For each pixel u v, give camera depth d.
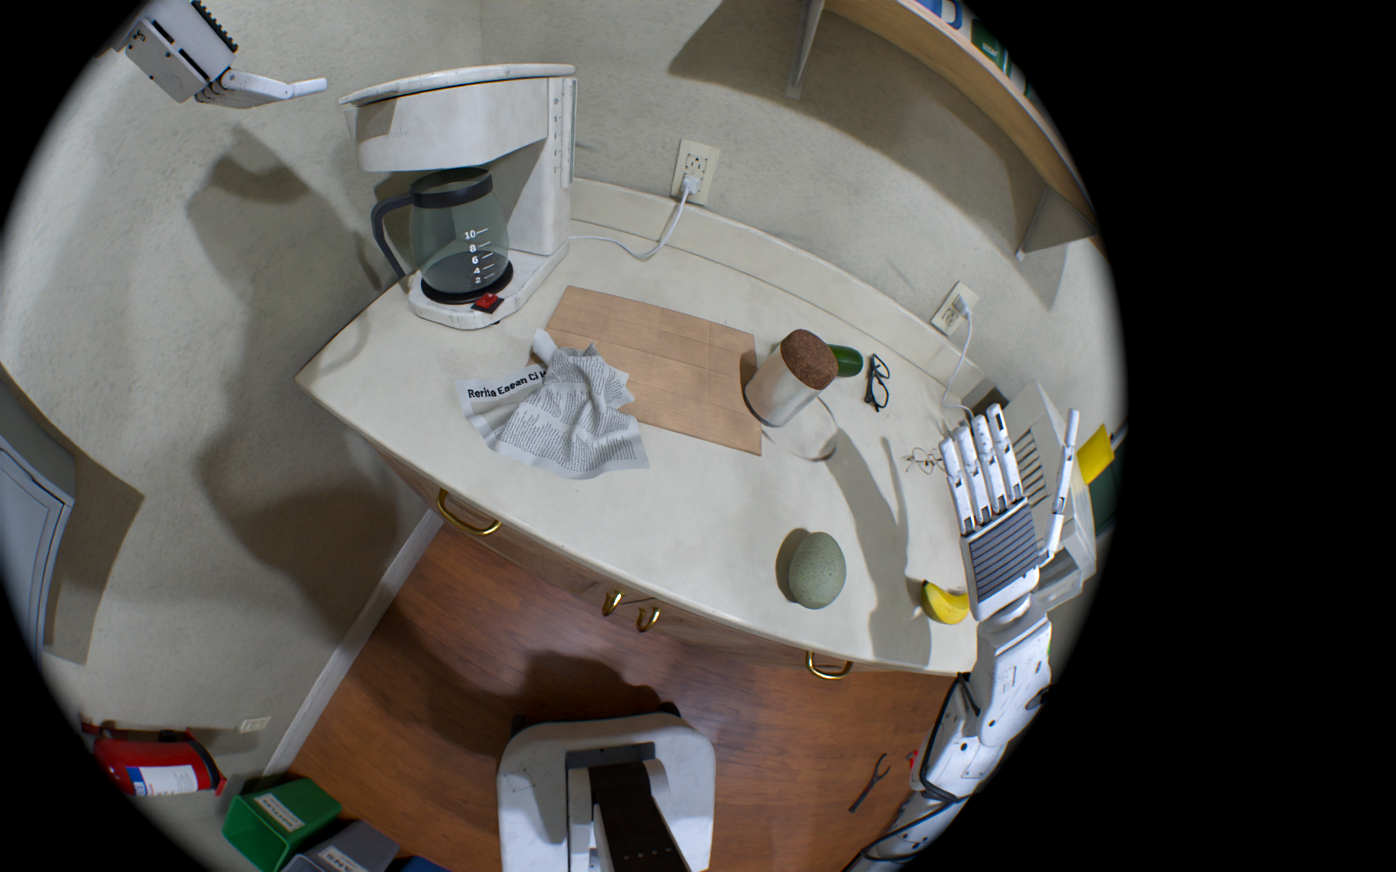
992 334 0.281
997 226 0.167
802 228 0.453
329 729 0.679
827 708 0.676
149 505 0.239
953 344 0.369
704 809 0.364
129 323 0.176
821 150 0.334
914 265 0.350
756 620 0.242
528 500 0.317
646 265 0.550
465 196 0.329
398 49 0.305
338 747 0.643
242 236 0.284
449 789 0.612
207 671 0.317
